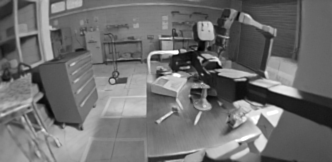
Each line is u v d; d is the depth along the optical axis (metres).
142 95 2.422
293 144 0.157
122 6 4.335
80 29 4.378
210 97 0.762
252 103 0.651
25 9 1.000
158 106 0.683
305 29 0.135
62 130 1.382
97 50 4.331
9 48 1.114
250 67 3.983
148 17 4.610
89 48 4.261
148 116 0.602
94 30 4.186
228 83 0.183
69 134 1.343
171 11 4.620
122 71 3.752
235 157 0.199
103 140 1.345
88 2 4.063
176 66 0.352
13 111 0.347
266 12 2.897
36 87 1.209
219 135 0.469
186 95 0.793
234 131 0.479
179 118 0.587
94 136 1.388
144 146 1.314
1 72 0.844
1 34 0.990
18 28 0.841
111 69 3.951
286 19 2.240
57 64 1.114
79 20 4.256
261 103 0.145
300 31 1.918
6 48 1.097
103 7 4.145
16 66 1.057
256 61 3.679
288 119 0.182
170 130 0.513
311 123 0.125
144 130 1.561
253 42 3.744
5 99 0.418
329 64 0.095
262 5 2.980
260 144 0.738
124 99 2.272
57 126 1.433
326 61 0.101
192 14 4.472
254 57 3.762
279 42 2.633
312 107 0.075
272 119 0.776
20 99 0.451
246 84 0.173
